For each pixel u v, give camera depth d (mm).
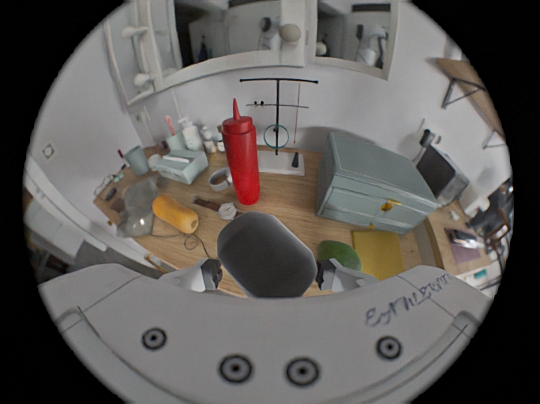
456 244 122
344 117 325
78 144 197
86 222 291
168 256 215
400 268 177
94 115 229
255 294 64
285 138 440
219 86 327
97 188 355
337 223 260
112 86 245
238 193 269
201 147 435
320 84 272
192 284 67
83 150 234
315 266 78
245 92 337
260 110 378
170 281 53
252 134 181
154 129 496
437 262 135
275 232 83
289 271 66
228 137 172
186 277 64
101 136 312
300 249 80
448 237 145
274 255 71
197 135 396
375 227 238
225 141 181
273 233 82
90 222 315
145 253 717
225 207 279
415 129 243
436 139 221
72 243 604
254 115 396
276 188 326
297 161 343
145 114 416
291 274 65
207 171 380
